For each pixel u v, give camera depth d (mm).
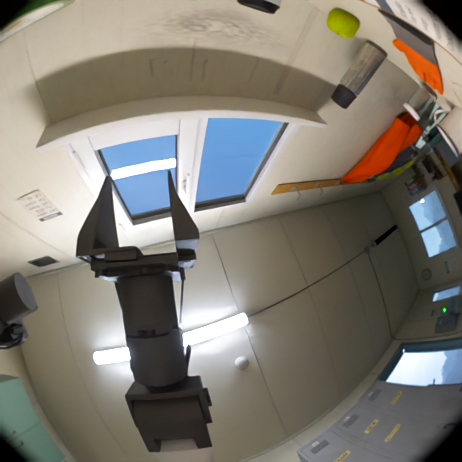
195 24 211
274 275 1516
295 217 1831
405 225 2298
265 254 1577
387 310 1667
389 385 621
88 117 299
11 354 485
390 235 2279
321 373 1214
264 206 1430
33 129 241
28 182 362
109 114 314
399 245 2276
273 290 1459
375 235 2131
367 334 1468
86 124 289
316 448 446
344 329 1443
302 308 1448
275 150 793
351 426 488
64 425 453
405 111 587
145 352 119
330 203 2042
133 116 325
